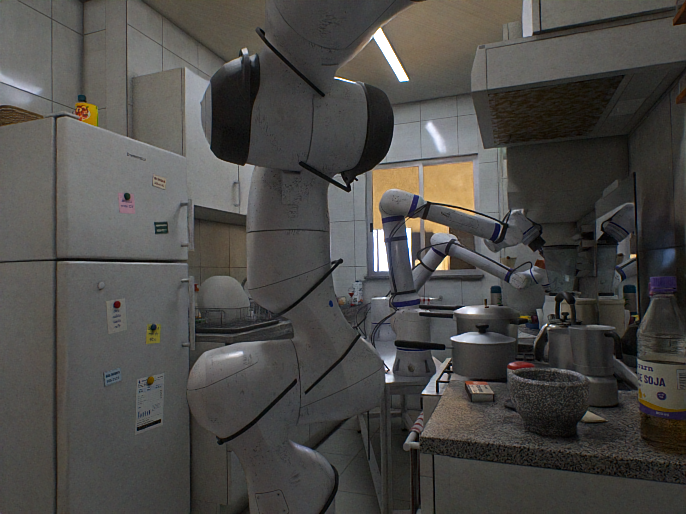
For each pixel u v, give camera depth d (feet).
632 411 2.886
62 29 7.410
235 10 8.084
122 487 5.473
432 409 4.036
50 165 4.972
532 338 5.983
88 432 5.058
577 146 5.398
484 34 9.076
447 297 12.203
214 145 1.577
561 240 9.467
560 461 2.288
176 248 6.472
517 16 8.452
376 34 8.842
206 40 9.103
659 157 4.154
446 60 10.169
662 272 4.169
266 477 1.768
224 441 1.774
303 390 1.791
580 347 3.059
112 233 5.437
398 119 12.754
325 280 1.879
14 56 6.673
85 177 5.111
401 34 9.014
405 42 9.333
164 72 7.265
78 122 5.047
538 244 7.339
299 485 1.774
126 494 5.526
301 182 1.791
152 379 5.937
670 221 3.921
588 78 3.630
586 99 4.109
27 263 5.065
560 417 2.419
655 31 3.412
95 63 7.641
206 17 8.286
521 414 2.571
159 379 6.090
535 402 2.458
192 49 8.959
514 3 8.036
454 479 2.463
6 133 5.222
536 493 2.323
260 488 1.790
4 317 5.175
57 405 4.872
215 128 1.526
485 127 4.831
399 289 7.392
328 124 1.585
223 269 9.725
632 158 5.063
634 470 2.179
